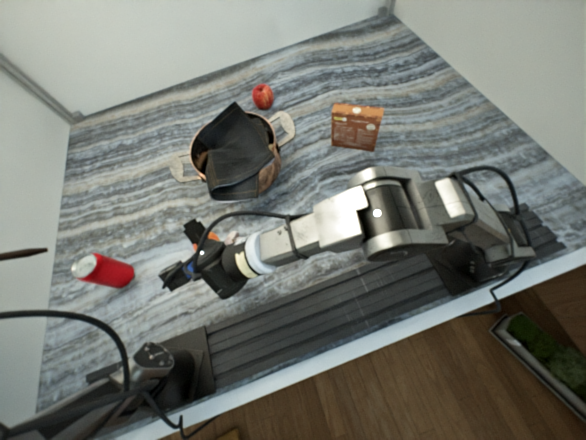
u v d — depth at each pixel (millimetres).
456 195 248
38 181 739
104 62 847
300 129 799
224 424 1189
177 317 585
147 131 886
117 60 855
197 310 586
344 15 983
